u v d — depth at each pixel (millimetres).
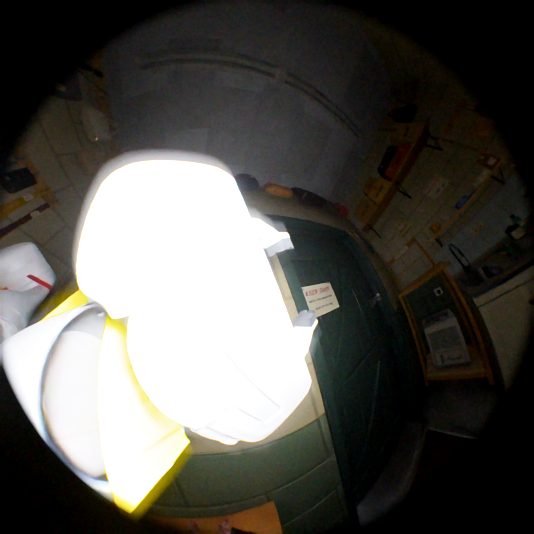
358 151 575
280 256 411
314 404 118
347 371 229
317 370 188
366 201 832
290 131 519
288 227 667
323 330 368
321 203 876
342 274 577
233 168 840
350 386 176
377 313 470
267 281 51
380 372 184
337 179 1059
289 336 51
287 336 50
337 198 1367
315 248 652
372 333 369
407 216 437
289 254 558
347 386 179
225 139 521
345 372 227
